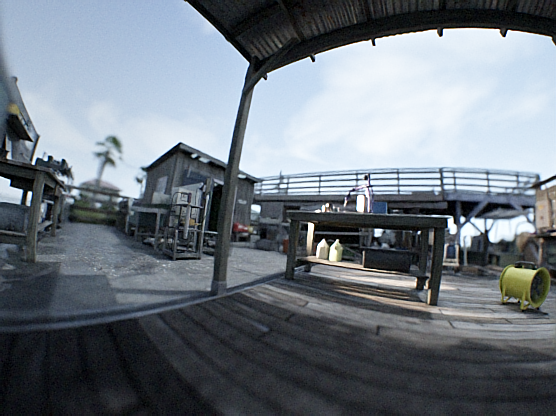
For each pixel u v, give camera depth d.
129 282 1.177
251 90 1.570
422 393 0.402
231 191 1.455
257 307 1.222
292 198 8.567
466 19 0.567
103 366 0.377
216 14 1.208
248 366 0.603
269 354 0.701
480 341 0.600
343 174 7.367
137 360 0.476
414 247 5.725
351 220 1.782
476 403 0.260
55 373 0.238
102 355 0.422
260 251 4.643
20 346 0.217
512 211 3.151
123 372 0.394
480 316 0.888
